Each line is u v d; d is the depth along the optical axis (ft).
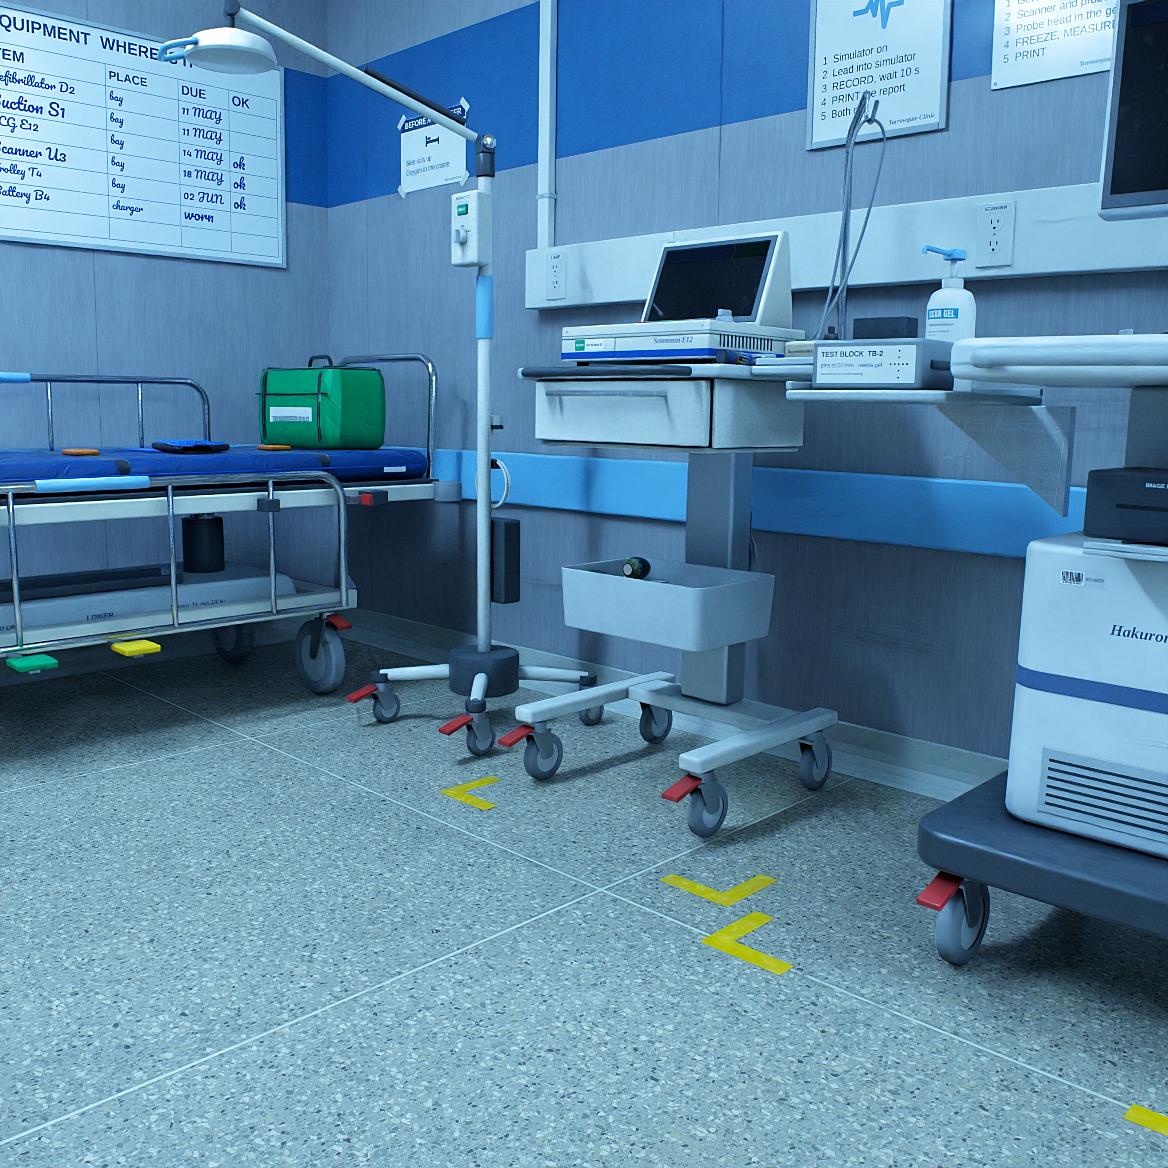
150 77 9.963
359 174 11.076
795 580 7.944
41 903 5.421
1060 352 3.975
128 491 7.935
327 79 11.300
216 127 10.494
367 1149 3.661
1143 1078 4.087
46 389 9.294
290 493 8.694
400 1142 3.703
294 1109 3.865
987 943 5.186
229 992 4.646
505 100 9.490
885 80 7.005
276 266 11.144
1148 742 4.412
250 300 11.021
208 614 8.504
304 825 6.554
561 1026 4.449
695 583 7.386
